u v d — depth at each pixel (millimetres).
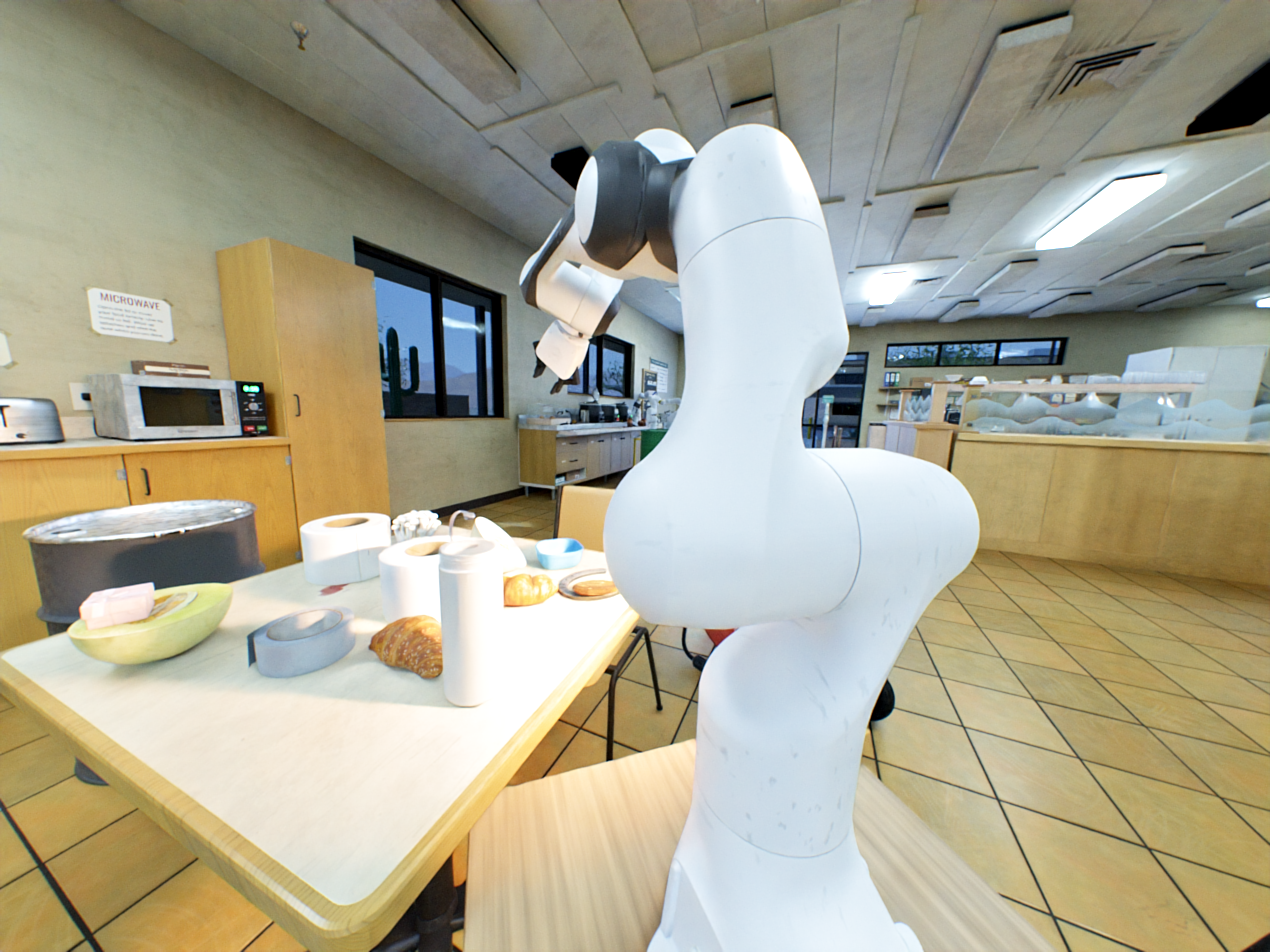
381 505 2859
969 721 1505
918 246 4336
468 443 4282
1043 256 4766
